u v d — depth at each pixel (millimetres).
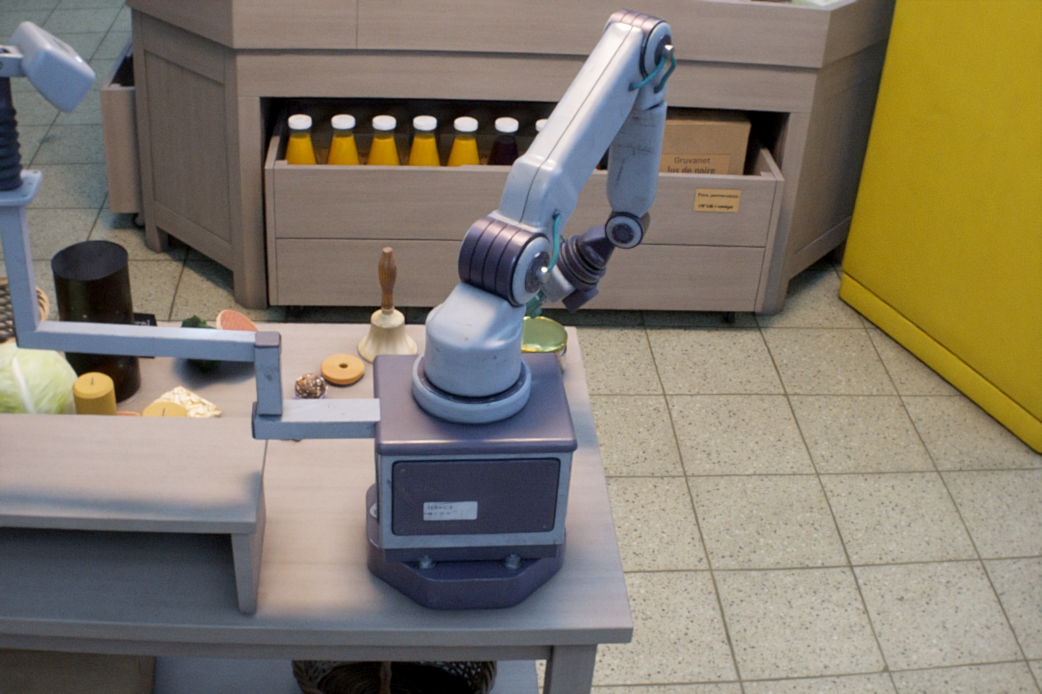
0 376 1460
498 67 2971
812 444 2959
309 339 1829
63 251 1609
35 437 1382
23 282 1234
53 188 3772
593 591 1448
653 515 2721
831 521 2735
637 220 1552
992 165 2907
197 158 3176
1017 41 2748
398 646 1456
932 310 3193
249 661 1992
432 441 1307
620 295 3221
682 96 3046
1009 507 2800
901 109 3133
